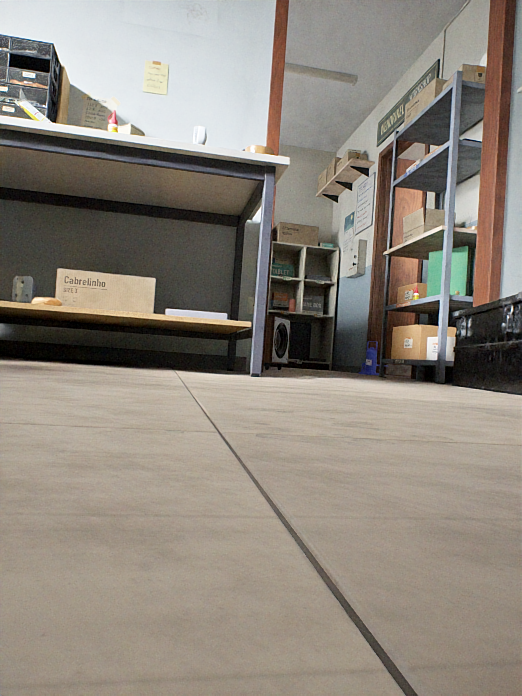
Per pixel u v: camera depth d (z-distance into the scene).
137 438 0.345
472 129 3.434
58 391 0.660
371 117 5.258
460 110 3.214
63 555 0.143
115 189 2.156
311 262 6.201
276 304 6.026
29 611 0.112
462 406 0.942
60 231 2.345
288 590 0.131
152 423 0.422
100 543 0.154
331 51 4.291
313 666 0.099
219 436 0.380
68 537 0.157
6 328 2.295
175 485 0.228
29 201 2.249
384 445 0.390
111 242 2.386
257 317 1.755
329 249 5.848
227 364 2.395
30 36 2.335
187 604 0.120
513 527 0.199
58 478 0.226
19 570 0.131
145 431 0.378
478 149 2.969
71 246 2.353
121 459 0.275
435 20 3.825
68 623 0.108
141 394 0.704
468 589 0.139
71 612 0.112
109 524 0.171
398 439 0.430
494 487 0.269
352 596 0.130
